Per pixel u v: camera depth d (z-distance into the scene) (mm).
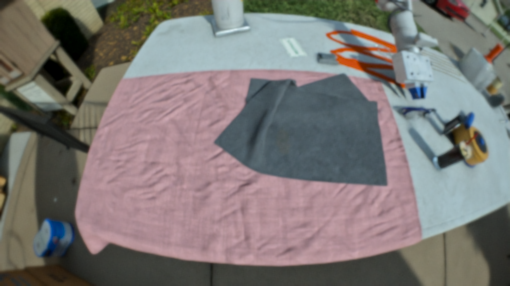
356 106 375
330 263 867
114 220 257
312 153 333
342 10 2122
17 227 643
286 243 266
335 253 260
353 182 312
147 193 287
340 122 365
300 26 529
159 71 418
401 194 306
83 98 1285
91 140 1101
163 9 1993
